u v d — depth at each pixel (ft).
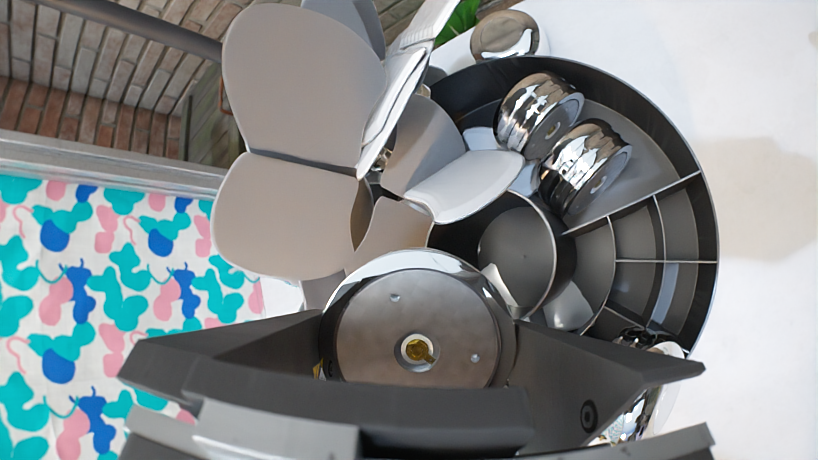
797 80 0.504
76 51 2.109
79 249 0.956
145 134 3.306
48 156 0.823
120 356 0.975
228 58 0.383
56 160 0.851
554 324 0.866
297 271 0.623
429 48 0.555
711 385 0.617
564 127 0.829
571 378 0.255
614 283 0.788
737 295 0.609
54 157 0.845
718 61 0.641
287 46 0.437
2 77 1.802
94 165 0.995
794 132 0.520
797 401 0.463
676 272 0.695
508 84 0.909
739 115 0.616
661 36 0.737
